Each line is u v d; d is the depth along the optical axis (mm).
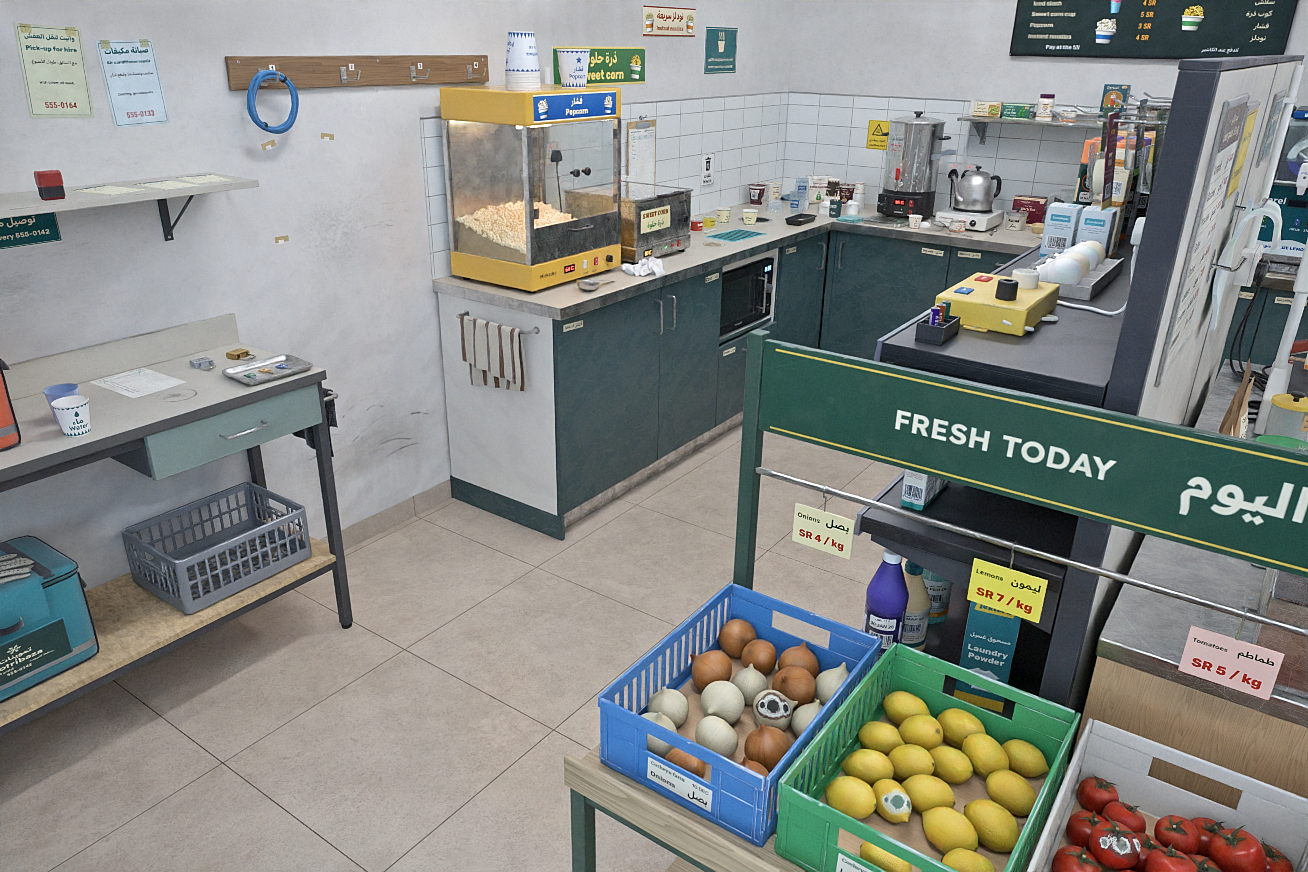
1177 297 1327
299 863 2091
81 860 2090
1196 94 1120
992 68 4558
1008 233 4407
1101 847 1201
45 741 2438
